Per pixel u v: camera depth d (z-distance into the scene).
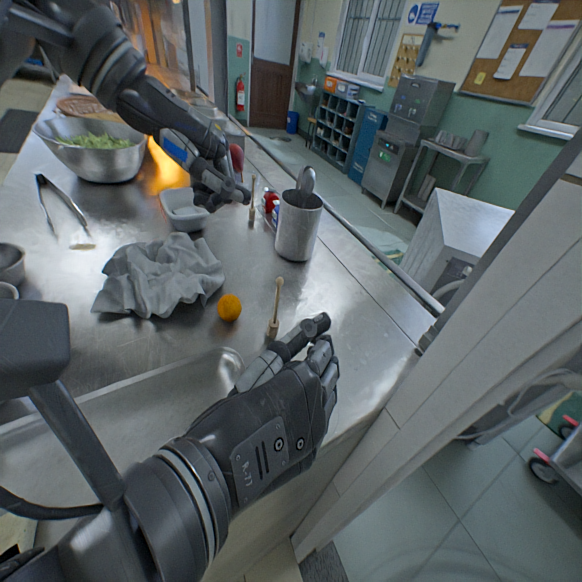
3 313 0.087
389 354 0.447
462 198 1.273
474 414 0.331
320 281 0.561
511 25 2.396
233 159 0.821
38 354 0.088
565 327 0.188
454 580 0.955
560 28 2.161
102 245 0.519
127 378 0.340
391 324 0.503
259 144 1.560
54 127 0.689
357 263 0.638
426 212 1.350
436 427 0.295
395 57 3.378
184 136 0.258
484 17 2.559
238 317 0.448
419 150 2.895
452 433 0.363
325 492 0.597
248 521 0.346
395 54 3.372
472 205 1.215
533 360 0.269
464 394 0.259
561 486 1.262
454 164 2.949
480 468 1.242
